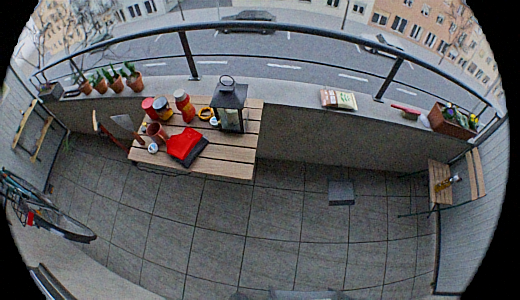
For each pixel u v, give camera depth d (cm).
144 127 89.5
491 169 56.8
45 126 134.2
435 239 111.6
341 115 97.3
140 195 148.9
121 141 176.7
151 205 144.8
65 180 154.0
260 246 129.2
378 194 142.1
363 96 101.0
